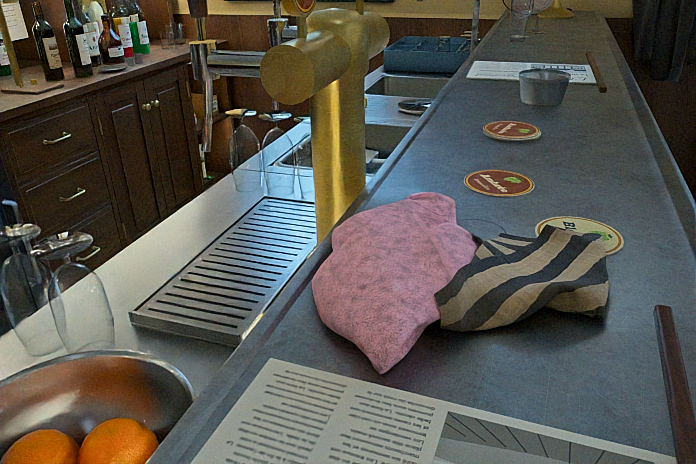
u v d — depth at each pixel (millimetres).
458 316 463
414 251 496
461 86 1263
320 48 650
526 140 913
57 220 2177
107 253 2467
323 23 713
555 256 569
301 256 953
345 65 716
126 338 800
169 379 585
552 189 740
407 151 884
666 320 465
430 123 1015
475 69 1394
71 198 2179
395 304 440
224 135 3376
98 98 2299
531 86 1089
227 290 865
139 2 3158
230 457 358
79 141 2230
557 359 443
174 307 828
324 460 355
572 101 1130
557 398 406
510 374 429
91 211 2348
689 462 339
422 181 774
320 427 379
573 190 736
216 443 369
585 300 481
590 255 552
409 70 2356
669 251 589
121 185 2499
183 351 772
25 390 584
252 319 797
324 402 399
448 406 393
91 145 2297
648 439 370
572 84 1260
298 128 1679
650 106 2620
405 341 453
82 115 2226
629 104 1089
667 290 525
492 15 2670
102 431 541
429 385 421
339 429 377
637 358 442
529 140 915
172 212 2888
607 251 589
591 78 1283
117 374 613
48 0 2523
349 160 800
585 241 572
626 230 633
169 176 2838
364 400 400
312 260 582
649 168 797
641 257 580
